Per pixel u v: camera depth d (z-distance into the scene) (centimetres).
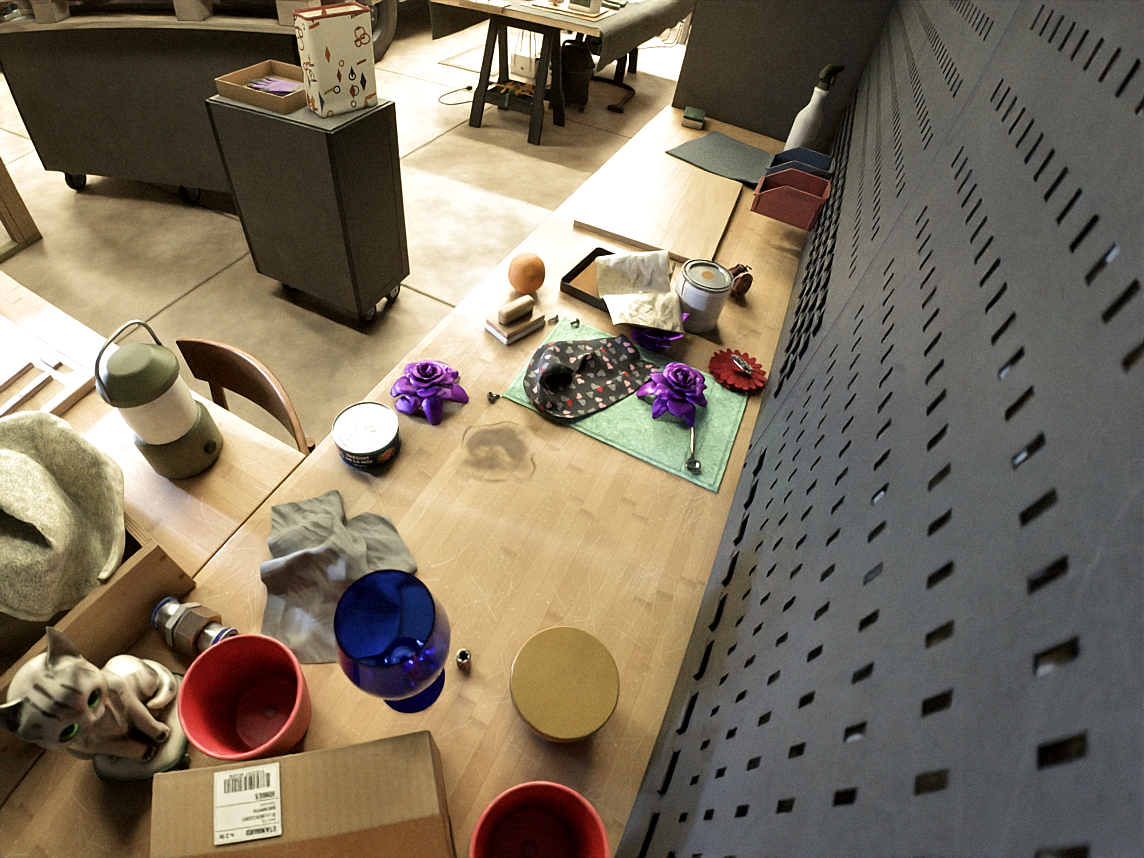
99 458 48.2
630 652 57.4
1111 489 12.6
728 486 73.1
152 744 42.9
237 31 192.0
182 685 41.4
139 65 206.0
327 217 178.5
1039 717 11.8
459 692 52.9
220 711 45.7
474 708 52.0
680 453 75.6
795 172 110.6
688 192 125.2
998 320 22.4
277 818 34.7
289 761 37.3
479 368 82.3
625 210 115.9
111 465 49.0
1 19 190.9
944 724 15.2
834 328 54.8
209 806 34.5
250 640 45.2
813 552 33.8
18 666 39.6
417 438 72.6
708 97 161.3
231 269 239.0
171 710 45.6
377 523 63.7
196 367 102.5
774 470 54.9
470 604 58.9
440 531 64.2
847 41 134.8
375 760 38.2
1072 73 22.0
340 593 55.9
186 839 32.8
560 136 369.7
